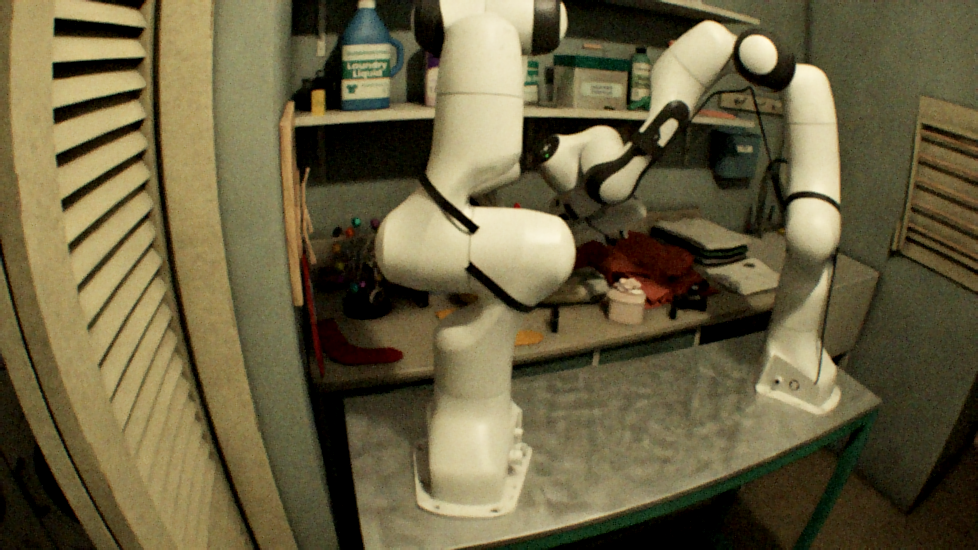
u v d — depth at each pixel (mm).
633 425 896
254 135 543
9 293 226
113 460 310
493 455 711
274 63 547
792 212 842
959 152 1315
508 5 671
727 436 851
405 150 1570
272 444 676
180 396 545
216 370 599
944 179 1405
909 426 1598
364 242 1588
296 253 725
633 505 711
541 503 721
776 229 2246
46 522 802
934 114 1399
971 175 1243
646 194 1918
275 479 696
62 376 255
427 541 643
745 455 798
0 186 204
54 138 257
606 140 1048
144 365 434
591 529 704
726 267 1657
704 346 1155
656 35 1717
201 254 550
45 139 244
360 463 783
